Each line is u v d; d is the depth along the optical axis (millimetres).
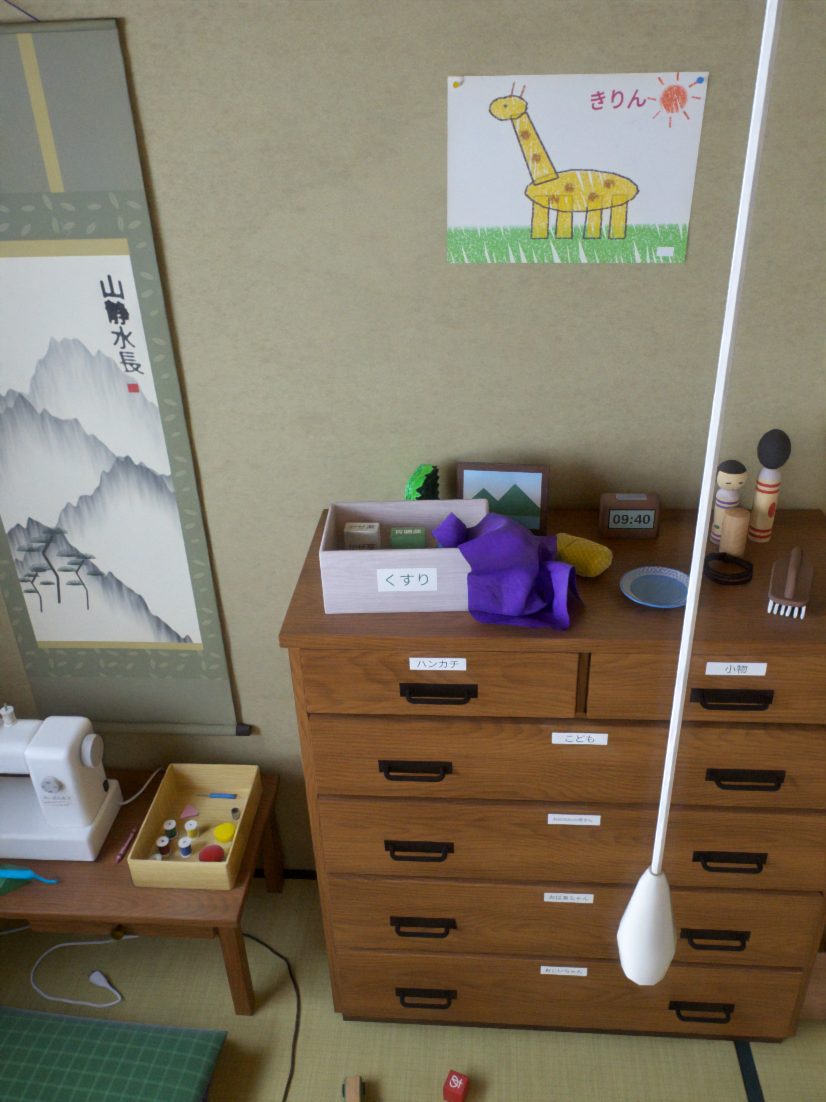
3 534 1796
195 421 1652
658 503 1525
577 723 1402
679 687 201
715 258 1442
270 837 2066
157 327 1558
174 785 1982
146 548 1788
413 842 1546
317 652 1364
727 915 1576
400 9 1307
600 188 1402
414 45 1328
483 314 1515
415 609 1386
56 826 1814
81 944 2056
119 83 1375
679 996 1694
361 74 1352
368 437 1641
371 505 1482
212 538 1772
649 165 1382
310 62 1350
